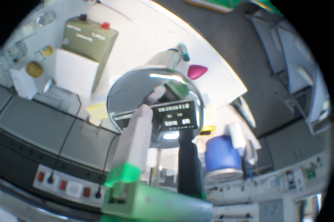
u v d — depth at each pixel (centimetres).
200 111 12.1
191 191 12.4
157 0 59.6
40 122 54.7
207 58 34.1
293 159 124.6
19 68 28.6
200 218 8.4
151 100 12.3
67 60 27.1
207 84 43.7
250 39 71.7
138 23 26.2
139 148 8.5
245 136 70.9
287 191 143.1
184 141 16.5
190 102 11.3
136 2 20.0
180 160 15.9
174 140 16.8
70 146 62.5
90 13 21.5
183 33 28.0
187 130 14.7
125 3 20.1
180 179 14.3
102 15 22.8
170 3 61.3
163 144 18.0
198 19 70.8
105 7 20.6
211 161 69.5
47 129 56.6
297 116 131.7
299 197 112.1
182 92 10.8
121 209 6.0
